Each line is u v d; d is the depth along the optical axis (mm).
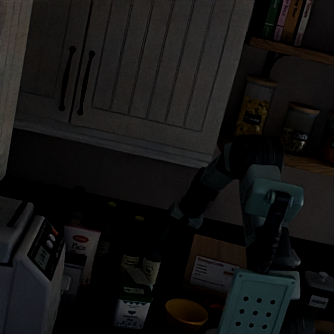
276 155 1277
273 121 2021
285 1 1715
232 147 1332
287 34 1744
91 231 1843
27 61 1583
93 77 1598
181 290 2002
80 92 1611
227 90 1612
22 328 1360
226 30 1562
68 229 1836
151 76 1599
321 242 2165
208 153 1668
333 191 2103
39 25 1554
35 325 1358
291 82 1980
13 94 1038
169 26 1559
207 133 1650
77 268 1717
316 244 2151
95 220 2114
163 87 1608
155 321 1774
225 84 1607
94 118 1634
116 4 1539
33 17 1547
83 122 1637
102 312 1754
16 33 959
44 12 1544
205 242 2028
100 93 1612
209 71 1596
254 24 1889
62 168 2067
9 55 938
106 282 1933
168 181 2086
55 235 1518
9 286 1327
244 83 1979
